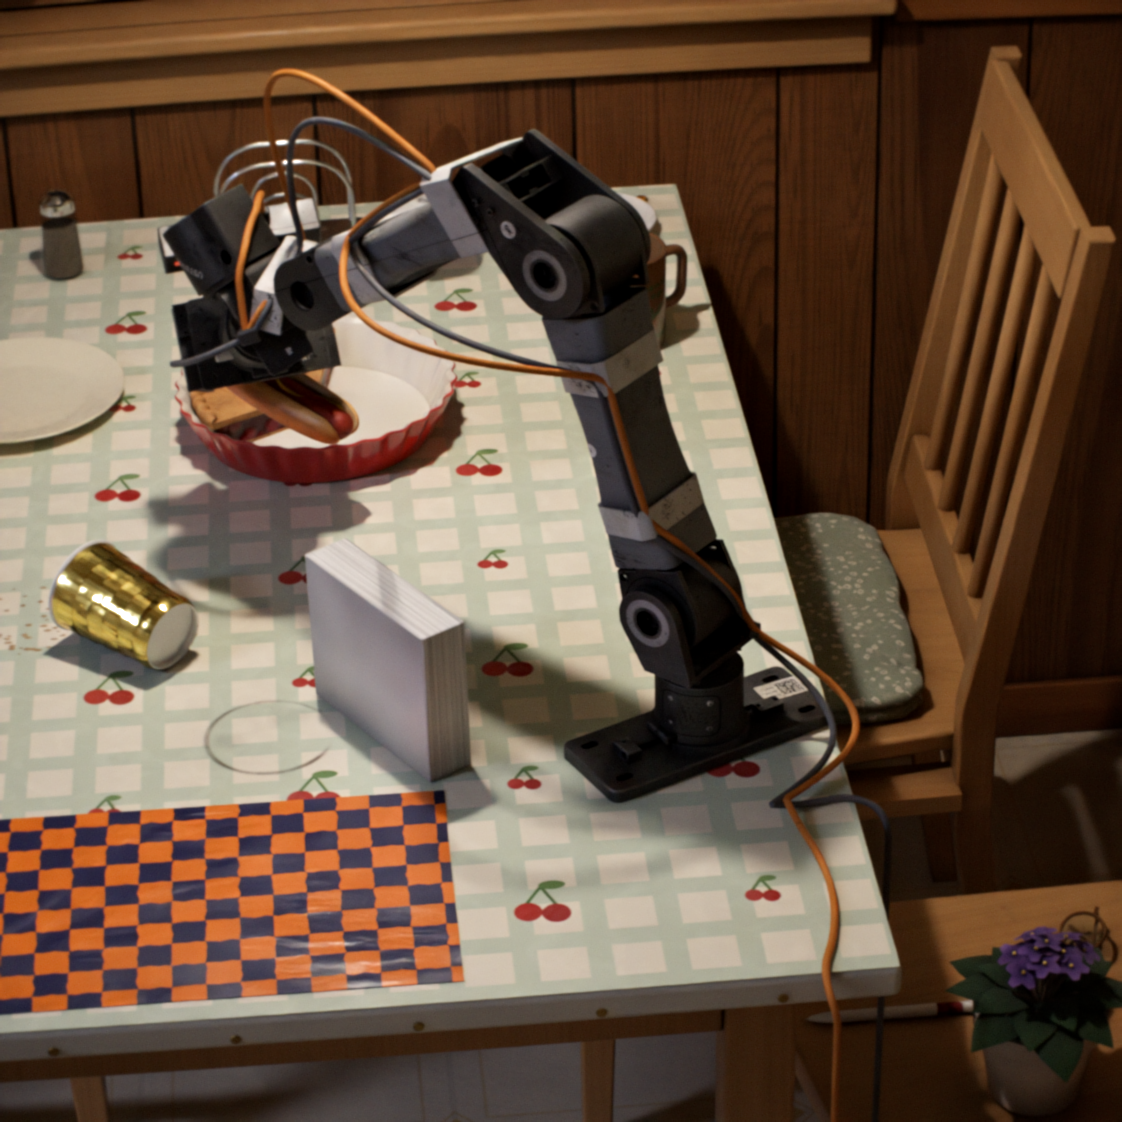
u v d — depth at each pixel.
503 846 2.248
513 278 2.190
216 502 2.645
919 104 3.195
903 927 2.640
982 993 2.414
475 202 2.175
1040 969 2.374
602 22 3.069
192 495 2.655
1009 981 2.376
